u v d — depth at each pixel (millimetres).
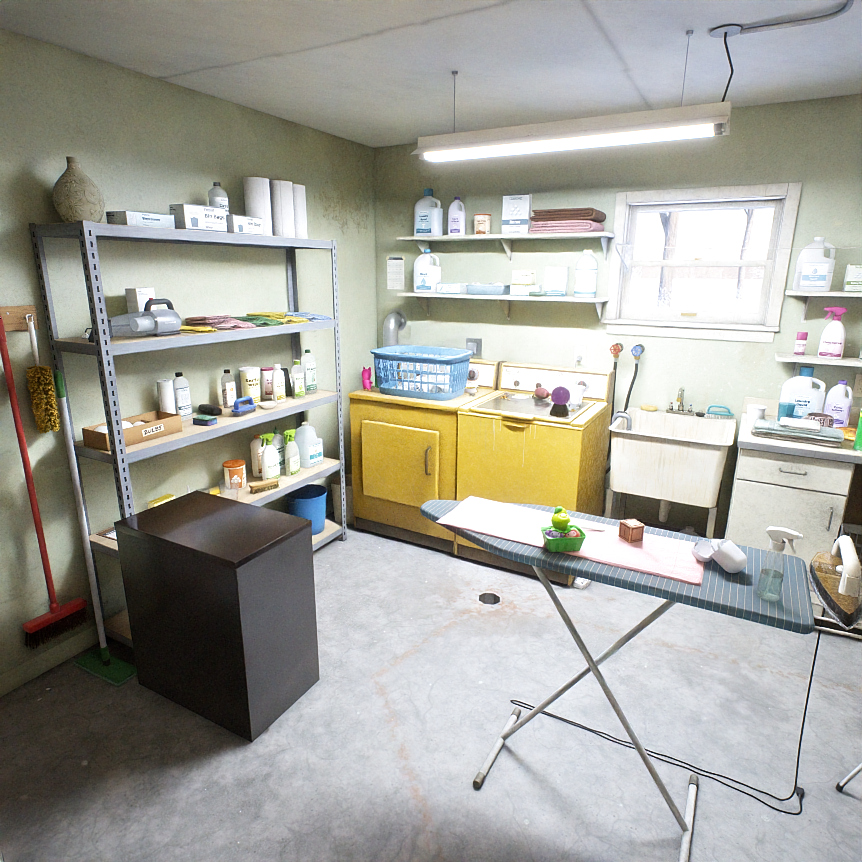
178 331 2451
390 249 4012
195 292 2819
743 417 3071
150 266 2593
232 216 2612
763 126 2843
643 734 2123
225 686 2068
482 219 3474
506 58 2240
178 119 2615
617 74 2412
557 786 1906
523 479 3051
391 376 3626
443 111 2993
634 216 3312
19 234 2122
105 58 2273
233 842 1711
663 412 3329
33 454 2268
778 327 2986
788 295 2954
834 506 2549
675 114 2020
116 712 2208
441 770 1963
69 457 2186
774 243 3019
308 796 1863
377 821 1780
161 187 2588
